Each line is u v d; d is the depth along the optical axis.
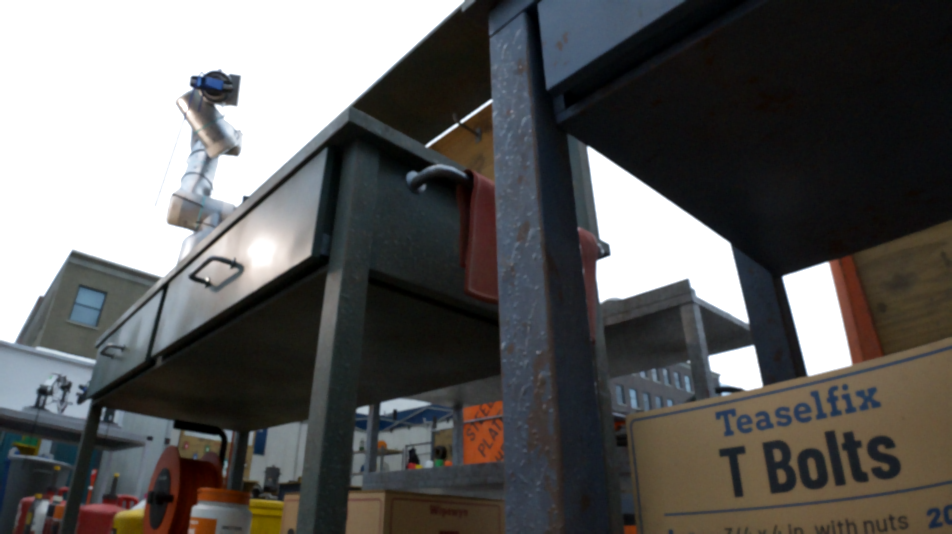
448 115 1.706
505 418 0.390
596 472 0.363
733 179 0.565
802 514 0.257
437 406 9.376
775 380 0.710
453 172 0.782
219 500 0.988
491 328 0.912
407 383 1.253
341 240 0.730
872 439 0.243
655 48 0.443
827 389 0.268
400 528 0.757
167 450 1.613
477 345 0.994
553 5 0.520
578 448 0.360
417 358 1.077
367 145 0.810
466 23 1.375
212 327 1.014
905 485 0.224
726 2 0.400
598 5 0.470
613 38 0.442
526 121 0.488
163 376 1.297
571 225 0.456
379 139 0.810
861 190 0.573
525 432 0.372
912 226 0.635
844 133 0.493
